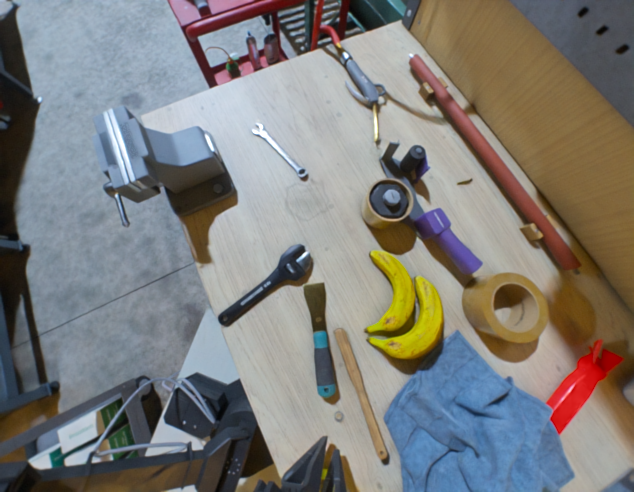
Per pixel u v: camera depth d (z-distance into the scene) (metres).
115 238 1.326
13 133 1.494
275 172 0.442
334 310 0.382
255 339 0.370
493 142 0.465
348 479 0.325
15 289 1.249
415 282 0.368
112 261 1.294
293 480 0.264
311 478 0.243
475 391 0.340
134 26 1.736
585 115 0.333
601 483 0.326
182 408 0.462
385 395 0.352
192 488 0.473
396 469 0.329
